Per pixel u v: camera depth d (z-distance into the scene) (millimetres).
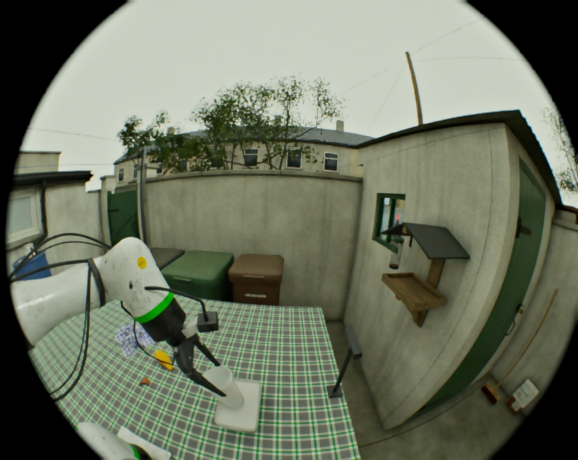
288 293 2260
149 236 1988
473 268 537
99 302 193
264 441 336
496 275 406
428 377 640
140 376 435
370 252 1715
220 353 737
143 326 224
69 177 907
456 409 668
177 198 1894
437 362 621
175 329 259
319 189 1957
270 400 525
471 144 481
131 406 268
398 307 1140
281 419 440
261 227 2037
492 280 416
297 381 632
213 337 837
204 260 1606
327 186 1952
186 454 196
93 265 192
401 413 707
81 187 1265
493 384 649
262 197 1953
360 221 2005
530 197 330
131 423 196
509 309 512
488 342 564
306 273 2200
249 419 382
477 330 483
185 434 276
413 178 1018
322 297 2297
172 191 1867
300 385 611
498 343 632
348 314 2182
